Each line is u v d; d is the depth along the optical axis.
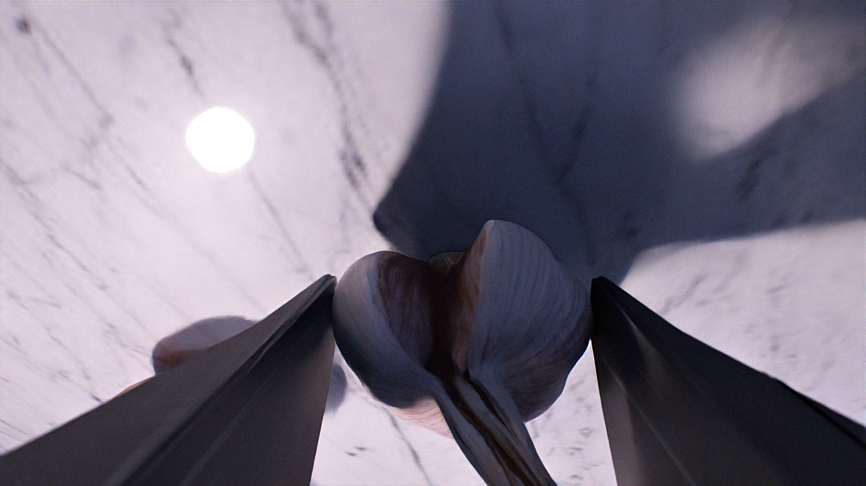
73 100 0.098
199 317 0.145
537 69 0.086
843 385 0.140
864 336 0.125
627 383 0.083
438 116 0.094
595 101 0.089
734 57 0.082
